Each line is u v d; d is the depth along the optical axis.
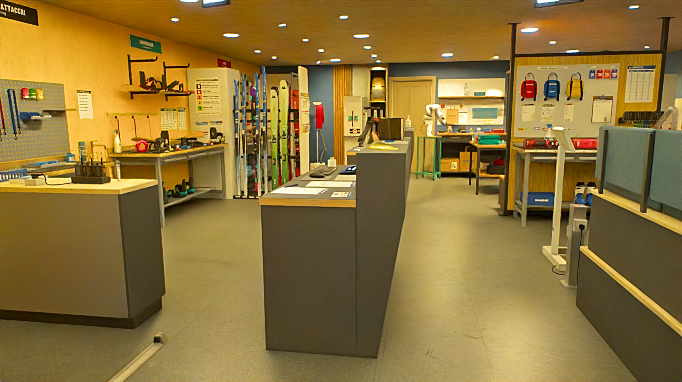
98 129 5.110
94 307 2.837
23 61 4.126
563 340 2.661
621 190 2.697
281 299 2.512
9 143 3.984
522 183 5.778
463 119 9.681
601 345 2.600
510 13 4.964
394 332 2.774
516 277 3.682
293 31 5.944
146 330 2.824
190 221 5.705
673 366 1.945
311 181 2.998
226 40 6.624
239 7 4.590
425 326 2.849
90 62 4.966
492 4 4.545
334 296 2.459
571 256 3.450
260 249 4.500
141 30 5.792
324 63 9.742
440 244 4.623
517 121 5.647
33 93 4.175
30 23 4.187
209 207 6.558
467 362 2.434
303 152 7.034
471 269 3.878
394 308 3.115
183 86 6.362
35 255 2.848
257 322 2.921
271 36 6.313
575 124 5.544
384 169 2.306
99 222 2.736
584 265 2.995
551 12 4.930
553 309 3.080
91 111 4.993
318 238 2.422
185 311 3.093
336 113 10.074
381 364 2.421
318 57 8.699
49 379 2.307
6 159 3.958
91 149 4.965
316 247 2.431
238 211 6.273
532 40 6.841
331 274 2.442
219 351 2.567
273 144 7.048
